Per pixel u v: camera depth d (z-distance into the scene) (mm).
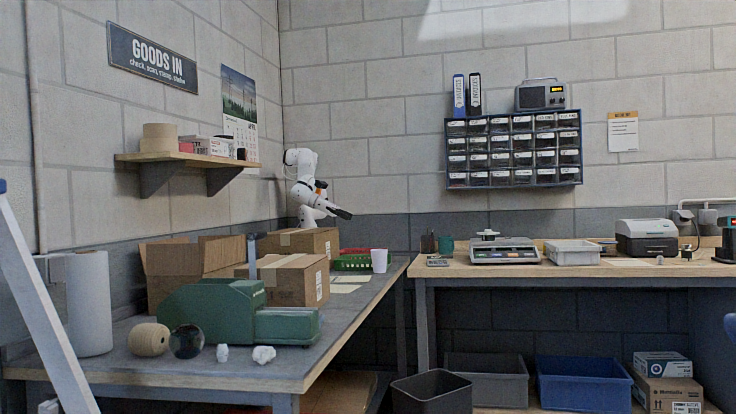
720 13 2387
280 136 2840
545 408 2207
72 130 1342
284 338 1145
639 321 2516
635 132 2481
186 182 1876
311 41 2828
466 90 2656
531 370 2639
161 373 1028
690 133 2434
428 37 2687
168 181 1767
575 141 2477
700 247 2425
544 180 2452
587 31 2517
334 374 2539
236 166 1973
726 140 2402
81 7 1387
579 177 2415
